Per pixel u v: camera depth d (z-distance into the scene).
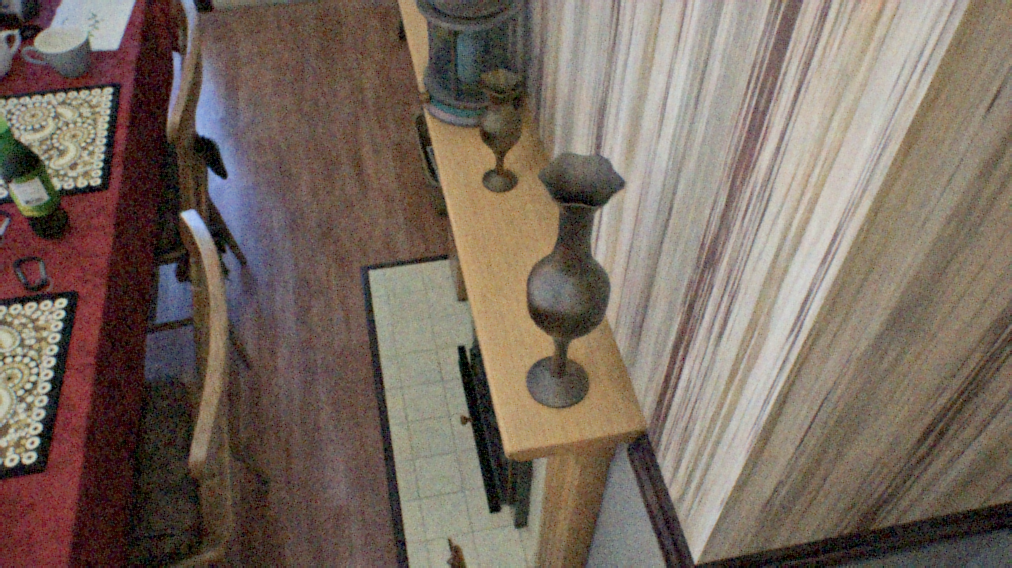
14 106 1.613
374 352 2.118
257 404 2.060
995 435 0.699
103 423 1.225
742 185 0.575
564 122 1.036
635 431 0.874
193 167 1.801
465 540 1.796
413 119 2.589
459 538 1.799
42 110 1.606
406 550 1.780
